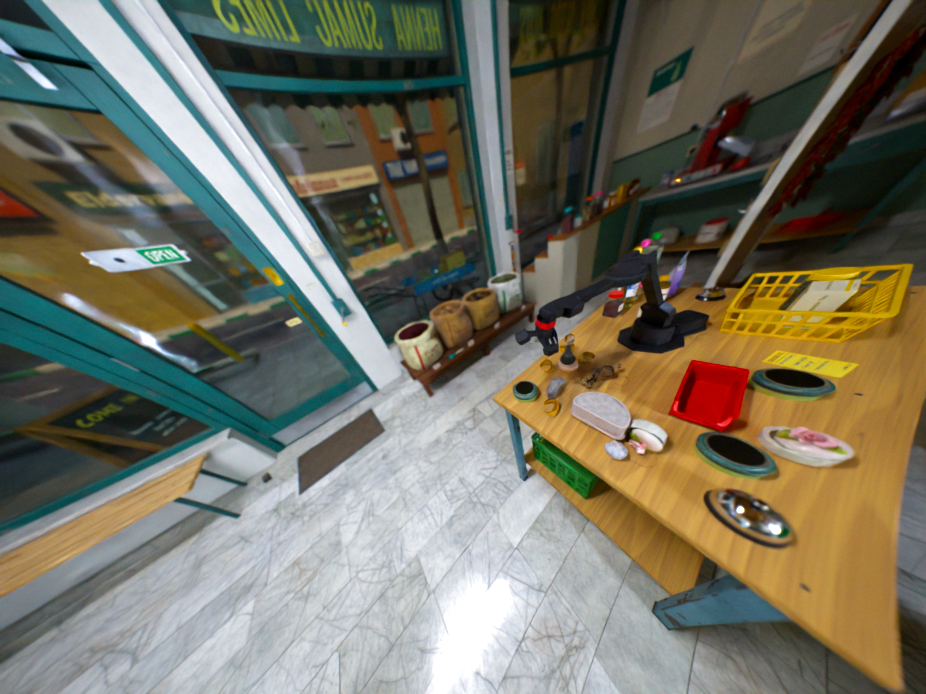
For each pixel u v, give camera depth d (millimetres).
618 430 599
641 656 862
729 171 2474
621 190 2827
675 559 862
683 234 3206
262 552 1461
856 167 2405
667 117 2880
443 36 1968
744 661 839
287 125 8520
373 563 1237
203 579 1456
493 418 1770
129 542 1727
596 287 672
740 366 742
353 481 1656
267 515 1643
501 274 2648
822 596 416
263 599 1280
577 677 857
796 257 2438
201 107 1237
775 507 490
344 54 1658
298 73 2542
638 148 3132
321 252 1615
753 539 456
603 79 2980
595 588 977
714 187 2539
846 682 815
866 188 2423
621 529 943
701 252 3060
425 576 1138
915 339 711
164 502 1423
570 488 1090
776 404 636
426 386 2051
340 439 2022
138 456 2142
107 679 1280
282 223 1461
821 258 2329
